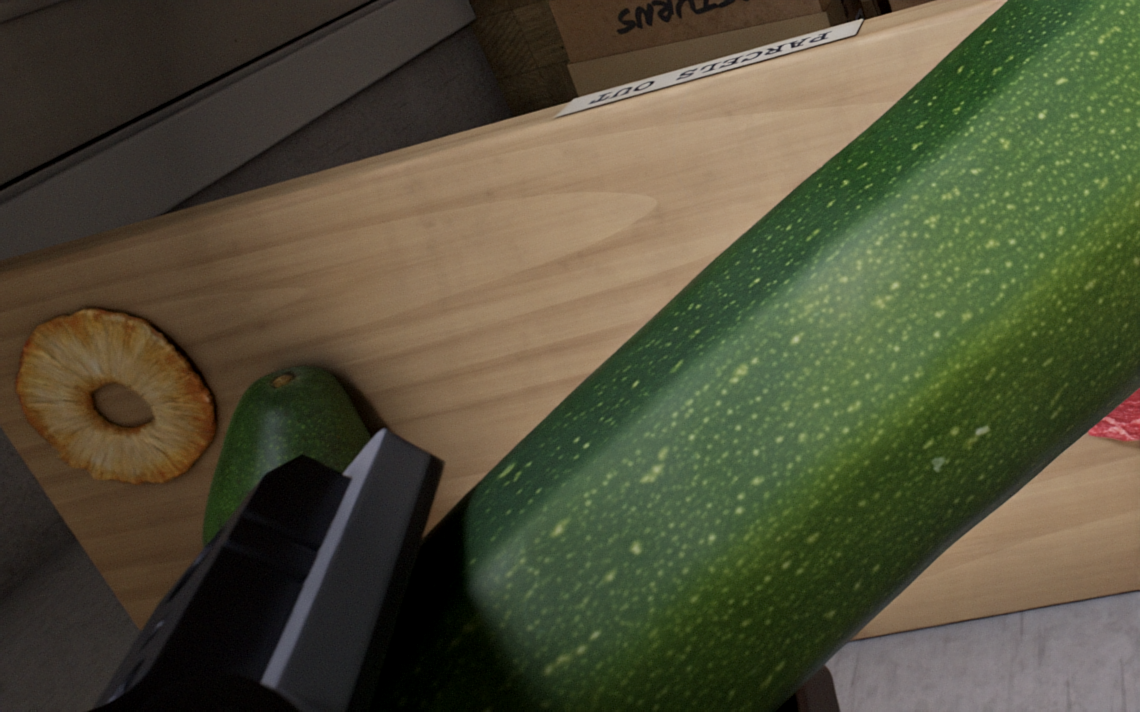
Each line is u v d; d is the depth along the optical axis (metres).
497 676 0.091
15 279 0.398
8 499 0.674
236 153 0.885
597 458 0.100
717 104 0.353
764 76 0.349
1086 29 0.119
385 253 0.382
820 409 0.102
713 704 0.097
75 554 0.679
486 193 0.371
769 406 0.101
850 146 0.122
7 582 0.662
